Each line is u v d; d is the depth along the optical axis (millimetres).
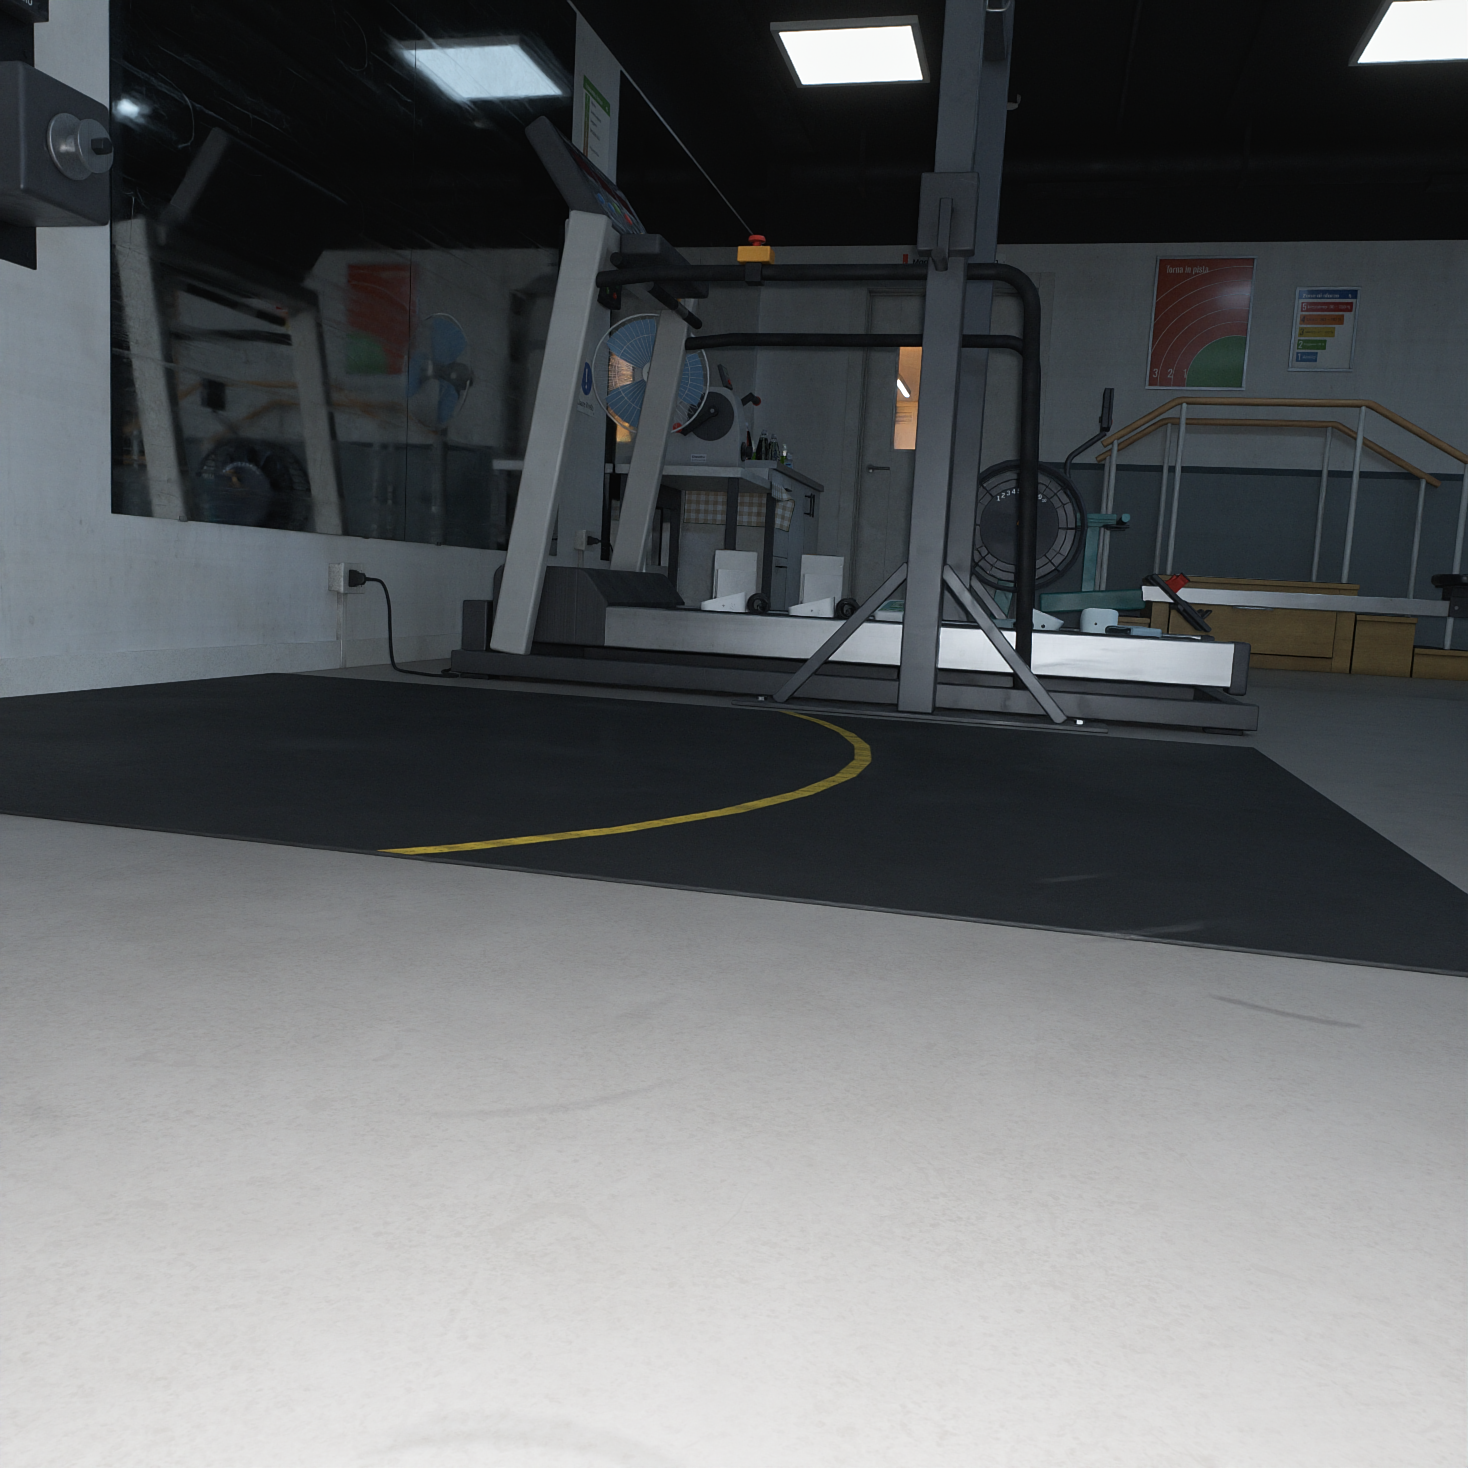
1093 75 6062
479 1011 793
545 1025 774
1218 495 7171
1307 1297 512
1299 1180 617
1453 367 6827
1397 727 3283
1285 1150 651
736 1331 467
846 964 935
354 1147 598
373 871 1141
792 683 2918
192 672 2767
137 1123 611
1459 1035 848
